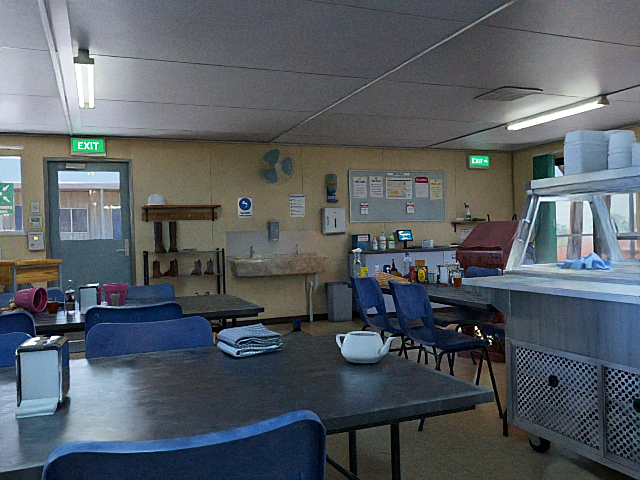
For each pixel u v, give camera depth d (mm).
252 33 3284
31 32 3162
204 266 6751
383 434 3078
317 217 7309
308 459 960
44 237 6098
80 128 5824
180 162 6650
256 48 3546
